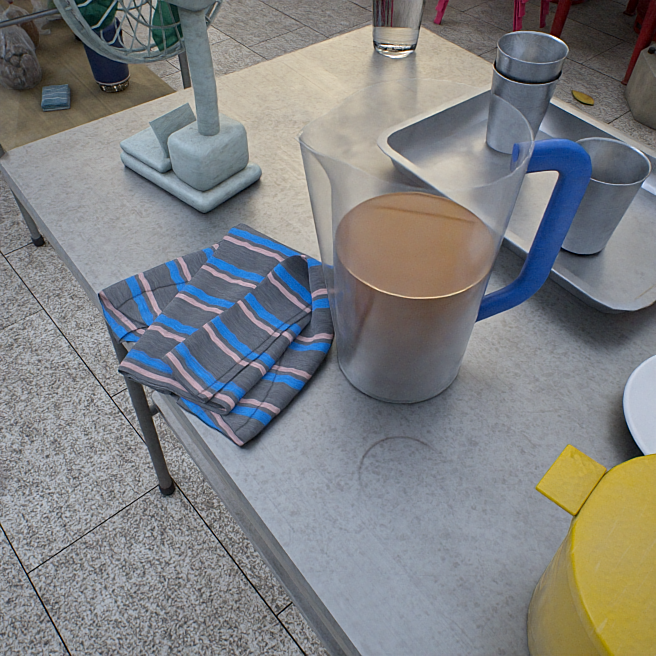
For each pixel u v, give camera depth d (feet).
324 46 2.856
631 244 1.989
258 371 1.600
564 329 1.760
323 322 1.663
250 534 2.923
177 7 1.719
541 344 1.724
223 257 1.869
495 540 1.364
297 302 1.756
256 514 1.404
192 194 2.060
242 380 1.574
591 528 0.986
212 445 1.513
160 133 2.083
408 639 1.234
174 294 1.814
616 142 1.850
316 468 1.474
